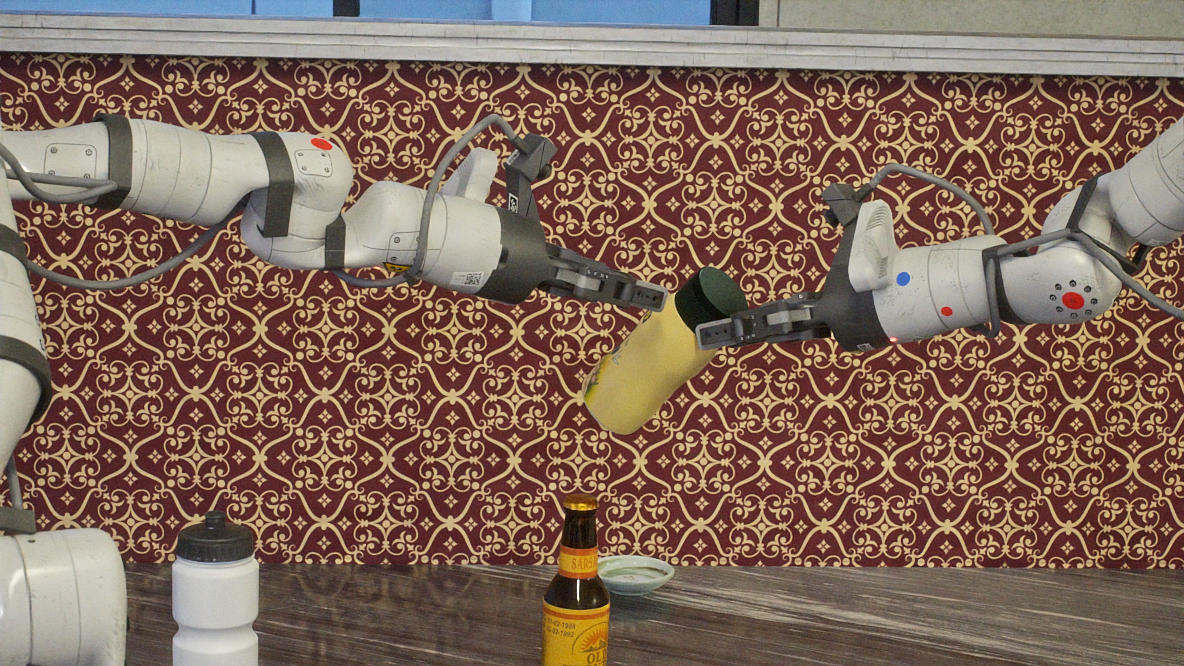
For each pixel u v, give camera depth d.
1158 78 2.765
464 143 2.024
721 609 2.693
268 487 2.785
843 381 2.810
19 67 2.669
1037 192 2.781
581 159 2.735
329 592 2.710
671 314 2.161
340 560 2.809
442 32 2.656
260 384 2.761
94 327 2.733
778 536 2.842
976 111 2.757
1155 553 2.881
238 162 1.927
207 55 2.643
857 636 2.620
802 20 3.648
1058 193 2.784
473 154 2.073
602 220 2.751
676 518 2.829
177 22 2.633
